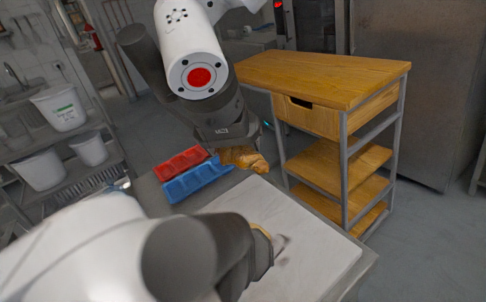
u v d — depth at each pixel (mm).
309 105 1388
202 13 291
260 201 736
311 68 1402
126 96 5051
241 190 792
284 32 2194
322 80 1226
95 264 115
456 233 1500
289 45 2217
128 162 2005
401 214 1680
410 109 1565
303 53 1678
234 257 137
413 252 1459
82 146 1872
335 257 552
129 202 147
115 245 122
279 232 634
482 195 1674
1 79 3022
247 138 434
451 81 1324
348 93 1053
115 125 3902
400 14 1384
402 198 1784
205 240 105
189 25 262
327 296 510
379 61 1281
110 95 5671
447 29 1244
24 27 2999
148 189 929
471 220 1547
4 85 3053
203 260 103
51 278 110
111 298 110
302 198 1623
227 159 493
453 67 1291
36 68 3173
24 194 1834
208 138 434
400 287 1324
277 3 2114
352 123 1120
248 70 1612
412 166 1723
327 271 530
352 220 1412
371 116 1202
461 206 1639
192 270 103
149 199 880
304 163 1555
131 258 123
